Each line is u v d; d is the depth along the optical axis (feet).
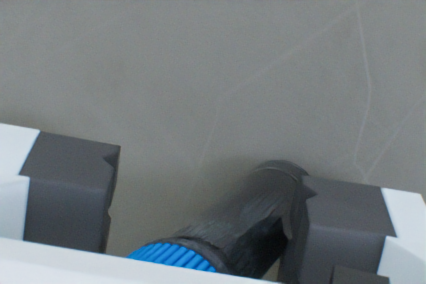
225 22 0.468
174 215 0.497
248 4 0.463
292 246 0.421
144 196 0.500
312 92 0.462
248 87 0.471
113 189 0.402
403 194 0.403
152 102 0.488
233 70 0.472
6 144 0.381
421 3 0.438
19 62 0.507
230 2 0.465
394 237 0.362
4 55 0.509
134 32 0.484
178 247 0.345
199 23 0.472
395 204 0.392
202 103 0.480
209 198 0.489
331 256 0.366
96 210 0.362
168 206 0.497
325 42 0.455
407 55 0.445
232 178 0.483
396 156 0.456
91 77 0.496
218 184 0.486
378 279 0.258
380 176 0.460
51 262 0.240
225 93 0.475
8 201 0.350
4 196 0.348
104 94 0.495
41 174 0.362
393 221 0.377
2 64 0.510
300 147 0.469
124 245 0.509
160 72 0.484
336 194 0.392
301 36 0.458
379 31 0.446
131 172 0.500
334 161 0.465
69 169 0.371
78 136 0.505
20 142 0.386
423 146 0.451
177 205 0.495
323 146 0.465
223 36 0.470
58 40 0.497
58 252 0.249
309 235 0.364
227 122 0.478
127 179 0.501
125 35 0.485
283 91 0.466
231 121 0.477
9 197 0.350
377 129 0.456
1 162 0.364
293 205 0.416
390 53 0.447
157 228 0.501
